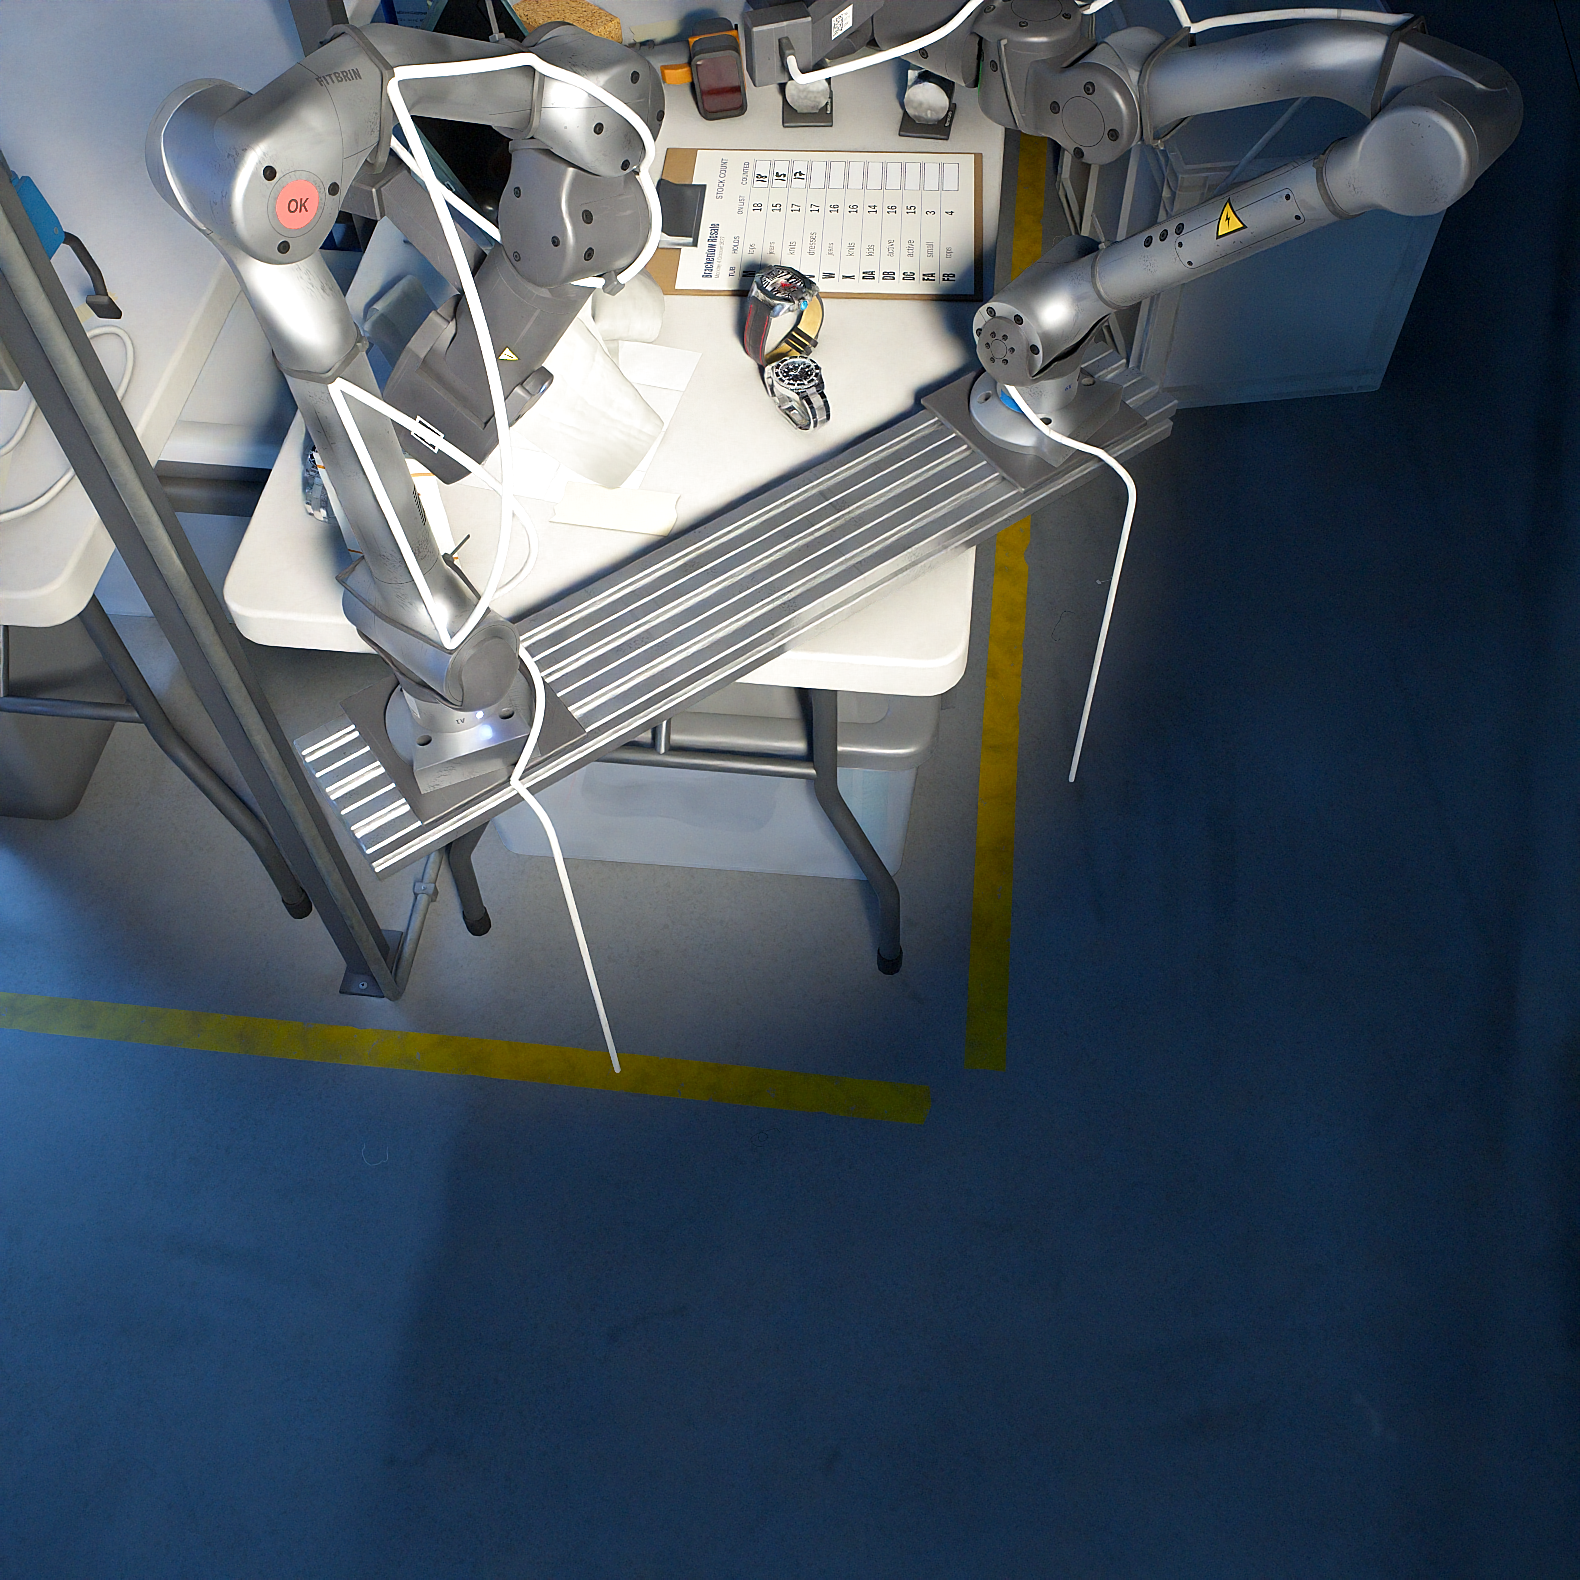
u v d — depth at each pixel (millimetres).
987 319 1189
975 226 1504
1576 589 2195
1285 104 2147
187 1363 1650
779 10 1031
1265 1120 1769
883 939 1826
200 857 2007
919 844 1988
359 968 1884
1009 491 1253
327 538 1300
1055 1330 1645
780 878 1966
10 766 1923
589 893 1961
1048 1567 1519
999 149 1578
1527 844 1963
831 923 1927
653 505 1309
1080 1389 1611
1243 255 1041
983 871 1963
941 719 2098
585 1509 1560
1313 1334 1635
